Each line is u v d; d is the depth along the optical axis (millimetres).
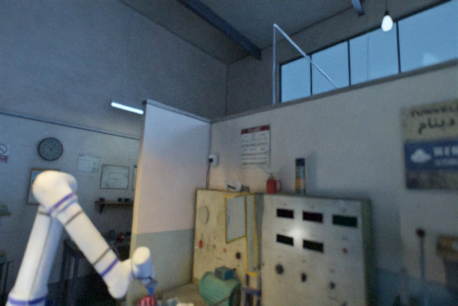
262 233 1542
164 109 1933
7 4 2919
